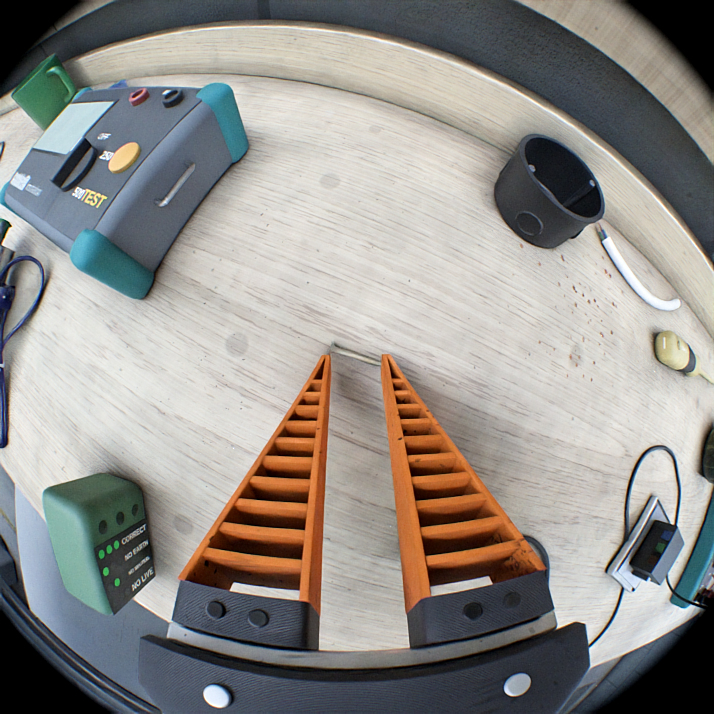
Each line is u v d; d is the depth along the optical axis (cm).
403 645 13.5
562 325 17.4
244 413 15.5
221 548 6.7
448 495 8.7
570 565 14.8
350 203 17.8
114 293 16.0
